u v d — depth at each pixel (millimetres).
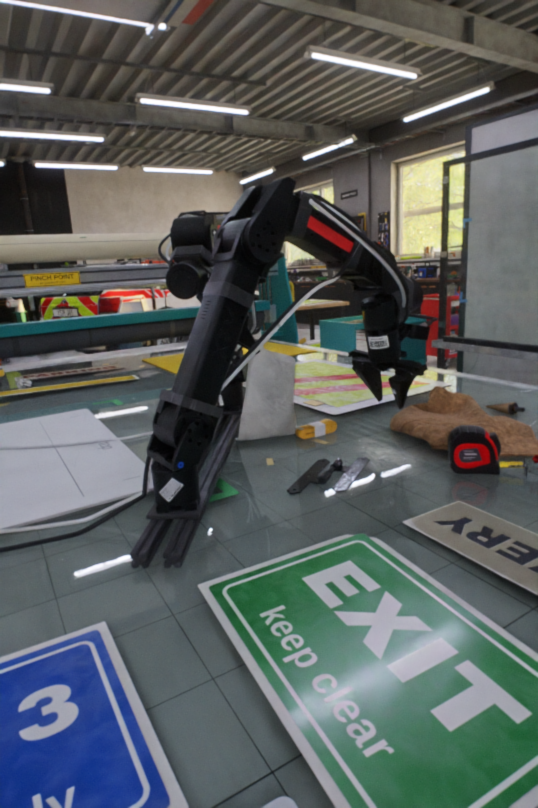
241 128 8162
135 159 10880
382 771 321
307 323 11235
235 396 1102
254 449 969
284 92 7187
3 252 1835
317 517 691
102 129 8554
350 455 911
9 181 10227
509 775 314
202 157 11066
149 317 2065
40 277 1848
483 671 395
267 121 8368
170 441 632
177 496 640
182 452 621
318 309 5281
